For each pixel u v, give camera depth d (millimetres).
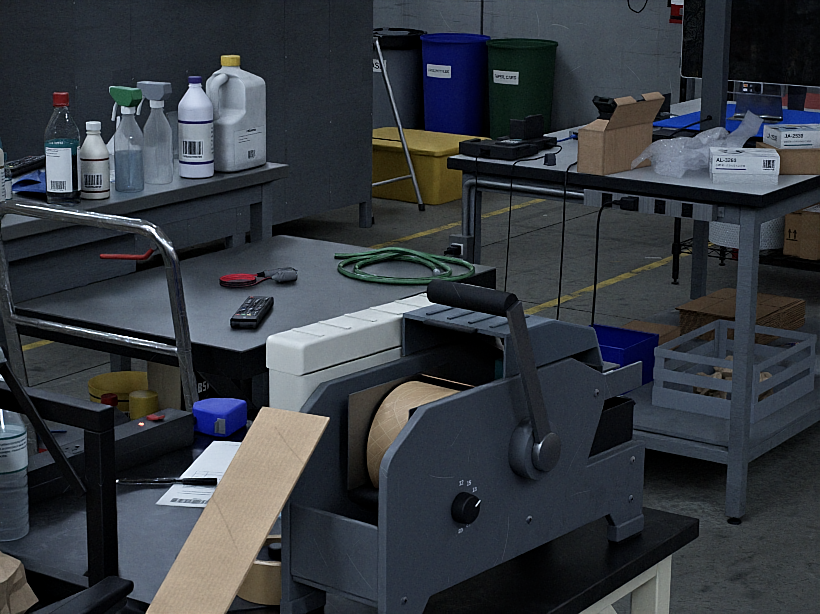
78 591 2215
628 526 2437
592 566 2357
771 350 5564
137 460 2707
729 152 4947
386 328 2254
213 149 4691
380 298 4157
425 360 2295
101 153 4377
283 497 2053
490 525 2207
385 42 11246
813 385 5511
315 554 2134
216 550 2028
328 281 4306
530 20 11168
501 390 2182
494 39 11086
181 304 3661
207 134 4656
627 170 5087
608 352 5443
